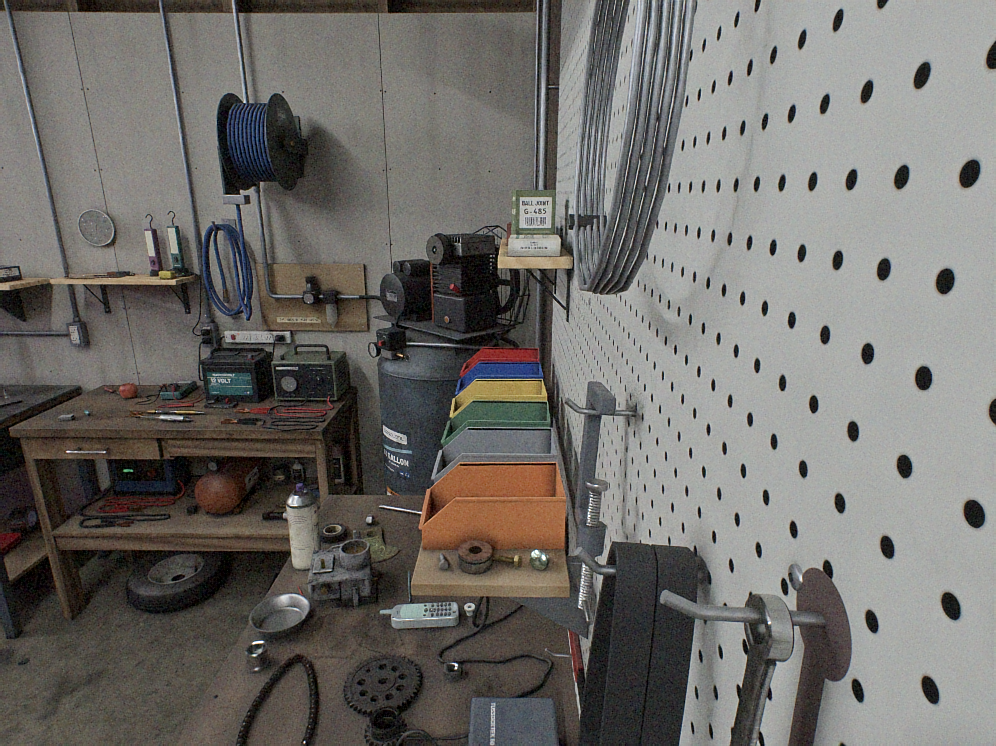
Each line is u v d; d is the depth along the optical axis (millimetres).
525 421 1013
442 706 998
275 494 2775
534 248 1017
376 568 1364
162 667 2340
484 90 2429
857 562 188
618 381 595
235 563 2989
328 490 2392
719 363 310
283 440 2333
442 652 1115
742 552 279
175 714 2131
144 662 2366
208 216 2602
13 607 2484
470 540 775
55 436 2318
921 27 161
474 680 1051
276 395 2572
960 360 146
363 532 1490
